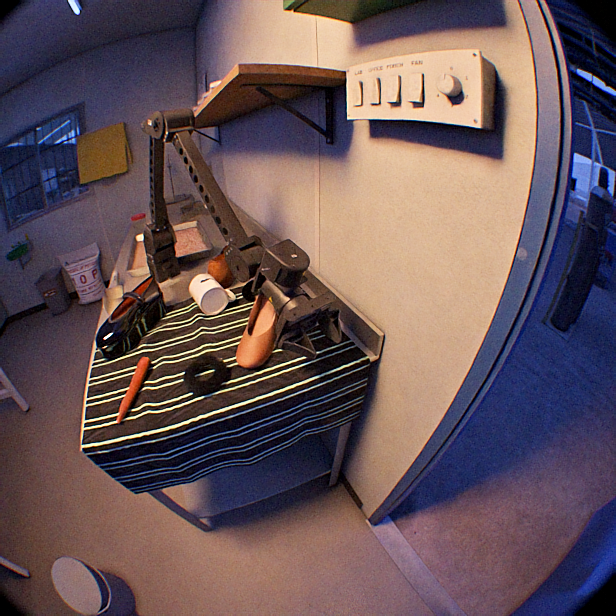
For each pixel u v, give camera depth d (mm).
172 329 683
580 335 1688
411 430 548
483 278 318
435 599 535
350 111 386
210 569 721
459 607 457
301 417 591
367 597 613
